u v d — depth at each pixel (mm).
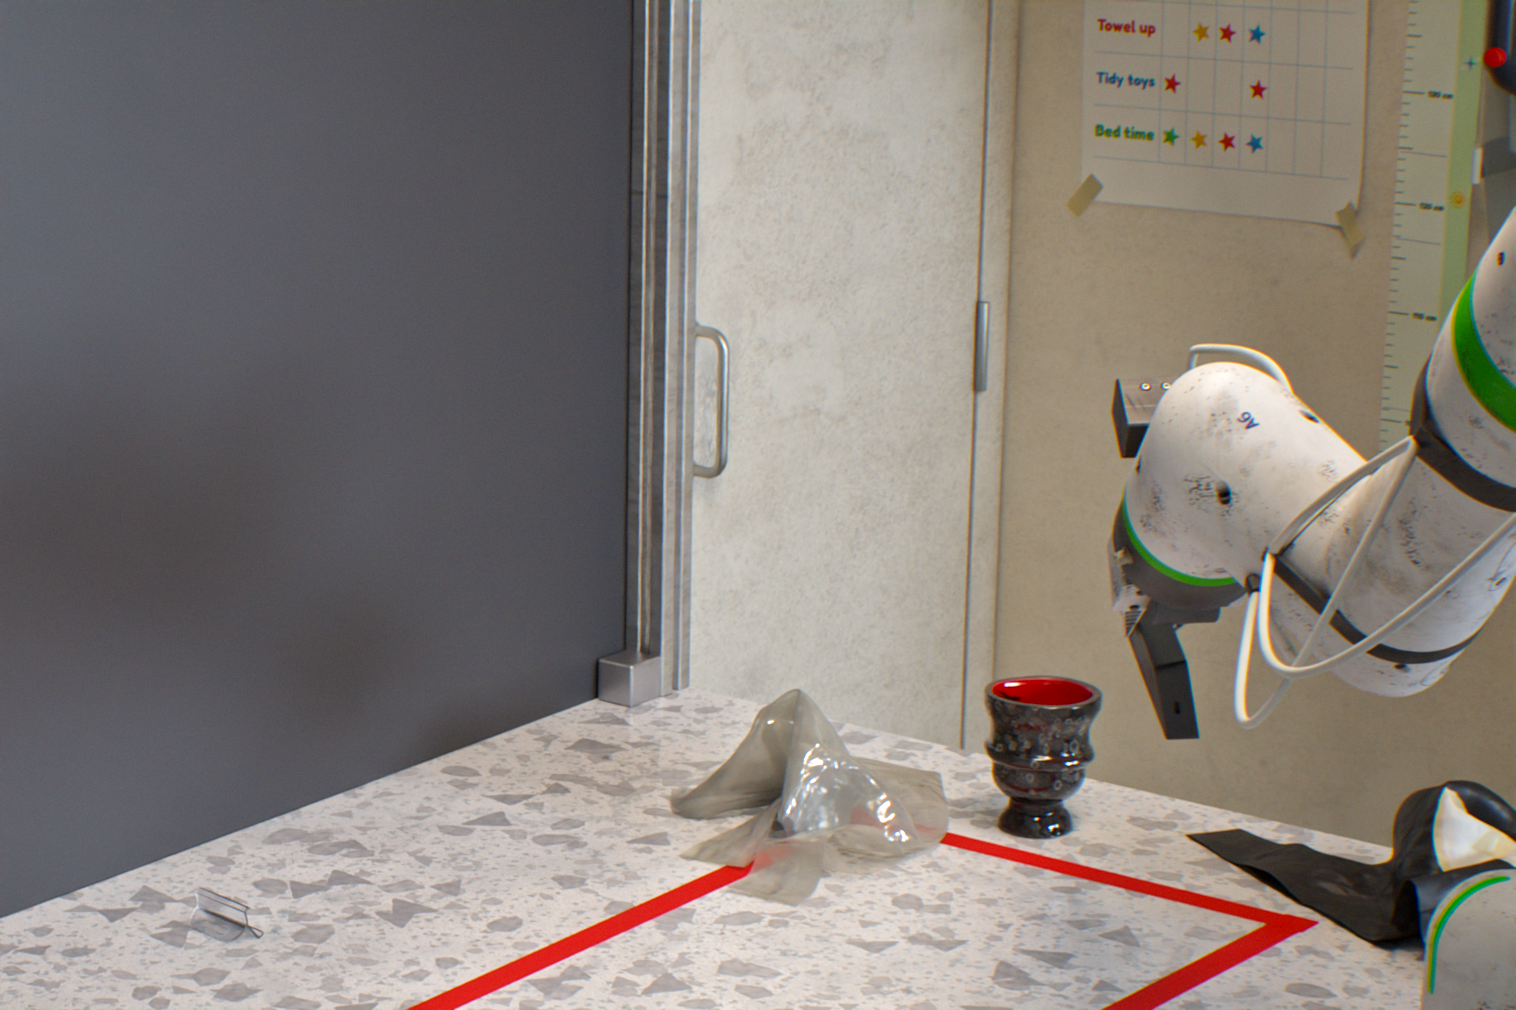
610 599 3341
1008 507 3975
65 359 2806
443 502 3151
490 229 3131
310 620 3057
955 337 3871
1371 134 3608
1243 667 2327
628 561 3345
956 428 3903
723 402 3554
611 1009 2676
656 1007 2679
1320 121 3639
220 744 3006
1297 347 3709
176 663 2953
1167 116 3749
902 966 2745
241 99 2891
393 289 3057
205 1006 2693
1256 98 3680
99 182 2798
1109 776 3961
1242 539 2387
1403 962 2737
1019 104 3862
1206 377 2398
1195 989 2695
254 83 2898
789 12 3579
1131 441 2609
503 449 3195
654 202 3253
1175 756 3902
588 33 3176
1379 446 3670
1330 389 3694
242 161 2904
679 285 3274
